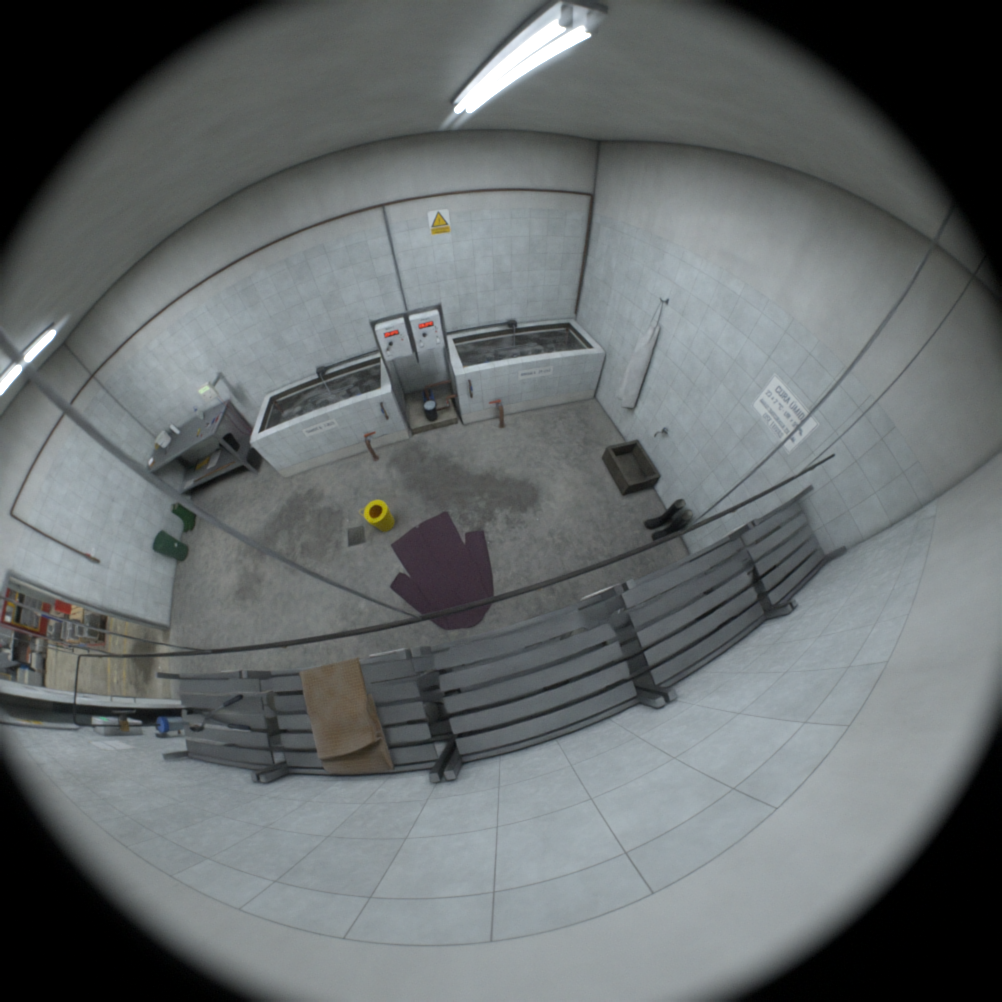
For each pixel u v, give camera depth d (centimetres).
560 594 230.9
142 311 115.7
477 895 17.2
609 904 11.5
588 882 16.3
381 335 203.7
